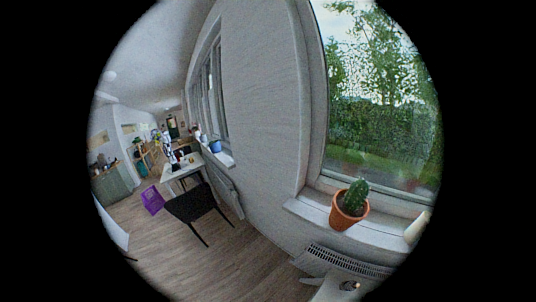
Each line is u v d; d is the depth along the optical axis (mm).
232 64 381
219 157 788
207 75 1023
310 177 399
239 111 452
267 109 331
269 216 602
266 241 810
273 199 487
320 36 201
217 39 559
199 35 628
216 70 780
